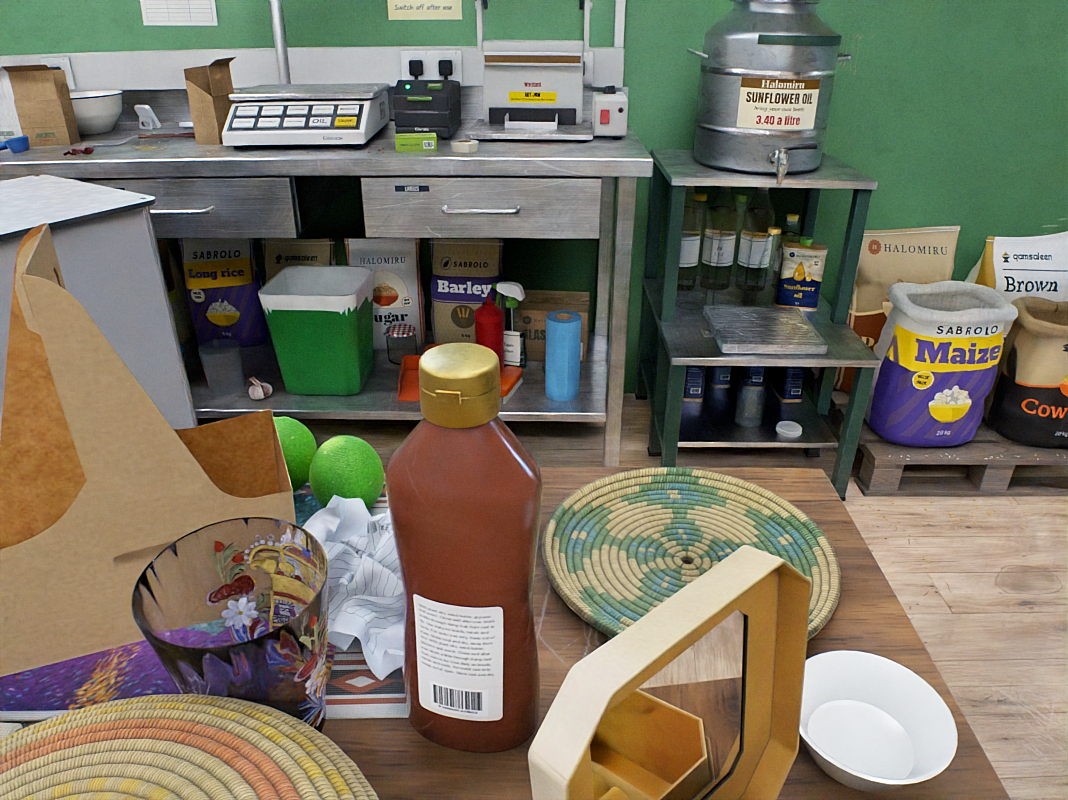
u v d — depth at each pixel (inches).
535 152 65.16
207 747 11.41
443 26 80.08
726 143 73.17
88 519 16.08
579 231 66.15
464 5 79.11
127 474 15.99
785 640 12.02
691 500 23.31
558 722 8.71
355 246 85.78
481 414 12.20
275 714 12.69
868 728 15.97
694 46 80.85
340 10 79.33
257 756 11.37
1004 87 82.25
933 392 75.52
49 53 81.09
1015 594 66.28
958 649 60.57
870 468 79.12
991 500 79.23
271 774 11.11
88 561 16.53
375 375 83.54
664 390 82.87
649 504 23.18
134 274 51.56
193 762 11.12
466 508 12.56
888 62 81.29
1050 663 59.05
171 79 80.28
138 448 15.83
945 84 82.24
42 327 13.95
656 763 10.61
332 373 77.55
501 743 15.43
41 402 18.36
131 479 16.08
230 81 70.15
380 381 82.23
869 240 85.33
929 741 15.16
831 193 88.15
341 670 17.53
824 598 19.04
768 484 24.54
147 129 78.81
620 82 80.41
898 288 77.69
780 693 12.46
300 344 75.88
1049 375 75.35
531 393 79.95
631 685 9.62
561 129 72.02
